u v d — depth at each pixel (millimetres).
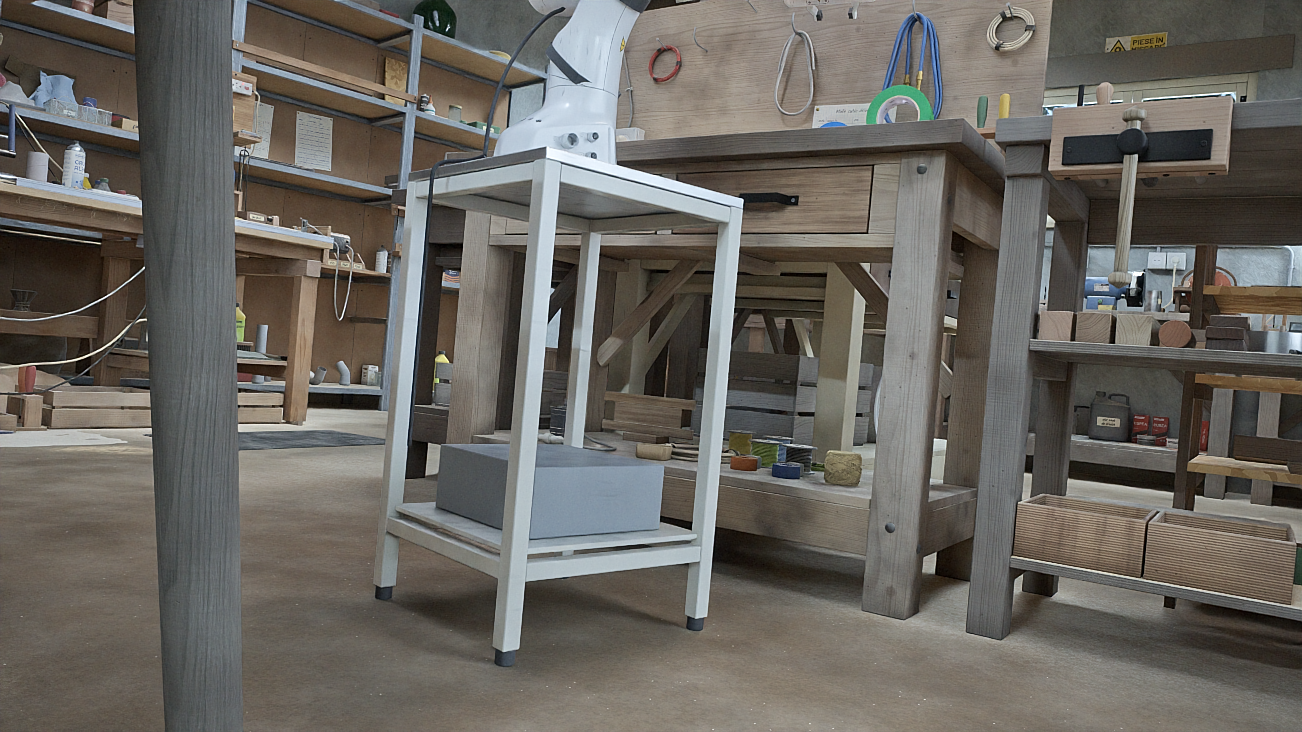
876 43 2217
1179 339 1438
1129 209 1354
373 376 5484
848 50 2255
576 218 1663
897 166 1652
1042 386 1925
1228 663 1517
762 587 1764
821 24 2297
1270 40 4707
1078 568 1480
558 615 1457
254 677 1090
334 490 2433
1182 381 4798
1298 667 1530
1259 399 4672
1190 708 1274
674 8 2536
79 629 1202
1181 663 1493
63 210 3222
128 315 4581
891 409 1635
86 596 1344
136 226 3432
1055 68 5261
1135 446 4515
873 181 1676
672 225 1525
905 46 2178
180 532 681
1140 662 1478
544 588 1616
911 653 1418
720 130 2441
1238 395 4721
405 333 1453
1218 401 4305
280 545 1764
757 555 2064
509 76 5909
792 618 1560
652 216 1563
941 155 1607
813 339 3914
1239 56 4777
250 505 2131
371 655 1200
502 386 2538
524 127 1353
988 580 1548
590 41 1399
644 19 2589
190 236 675
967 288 2007
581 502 1338
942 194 1604
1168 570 1420
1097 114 1420
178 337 675
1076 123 1435
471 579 1634
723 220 1419
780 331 6128
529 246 1205
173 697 689
